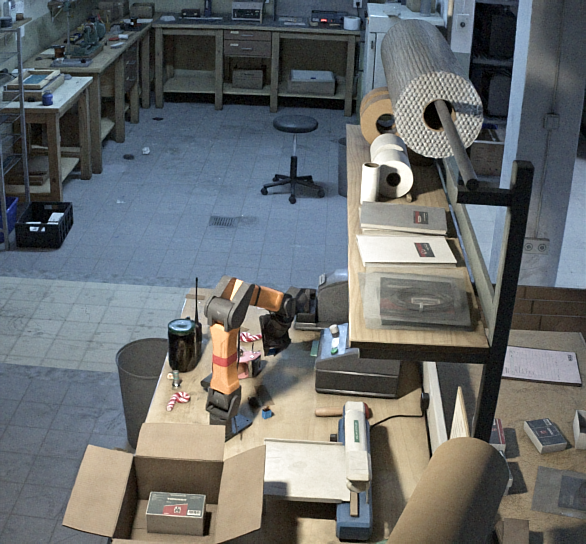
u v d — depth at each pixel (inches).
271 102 339.17
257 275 212.57
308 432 98.07
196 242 228.60
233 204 253.14
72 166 258.94
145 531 81.94
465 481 58.95
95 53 272.28
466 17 234.38
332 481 86.00
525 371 116.43
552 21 169.63
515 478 95.99
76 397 163.08
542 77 174.83
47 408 159.24
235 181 270.23
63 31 305.32
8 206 233.08
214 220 241.97
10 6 236.58
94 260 216.89
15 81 235.69
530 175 60.17
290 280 210.79
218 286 91.64
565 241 238.40
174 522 81.08
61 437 151.53
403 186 92.55
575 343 123.88
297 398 104.13
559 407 108.99
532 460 99.00
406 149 99.77
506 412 107.93
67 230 230.61
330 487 85.15
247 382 106.85
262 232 235.82
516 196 60.90
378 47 252.79
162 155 290.66
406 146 109.63
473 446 62.52
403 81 256.69
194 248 225.23
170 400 101.55
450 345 66.03
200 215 245.00
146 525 82.66
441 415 94.45
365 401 103.98
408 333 67.39
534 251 189.67
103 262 216.04
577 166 299.32
